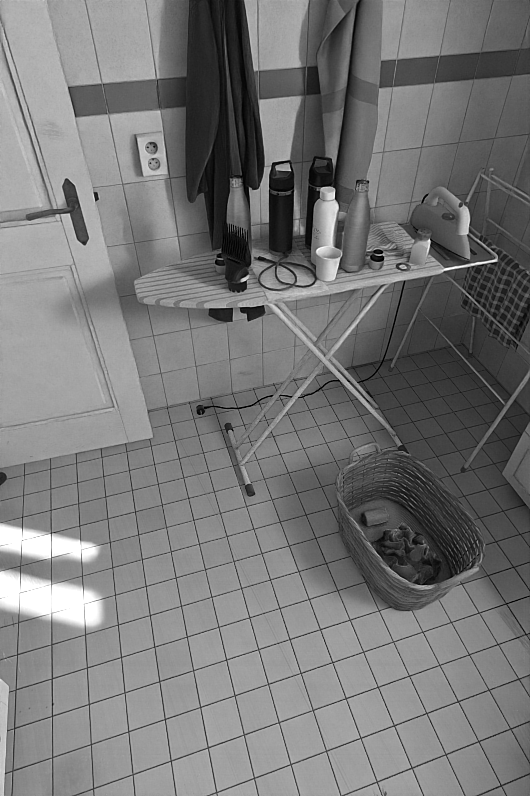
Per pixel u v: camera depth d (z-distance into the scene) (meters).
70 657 1.576
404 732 1.430
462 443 2.177
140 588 1.734
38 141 1.329
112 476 2.066
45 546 1.846
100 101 1.461
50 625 1.646
